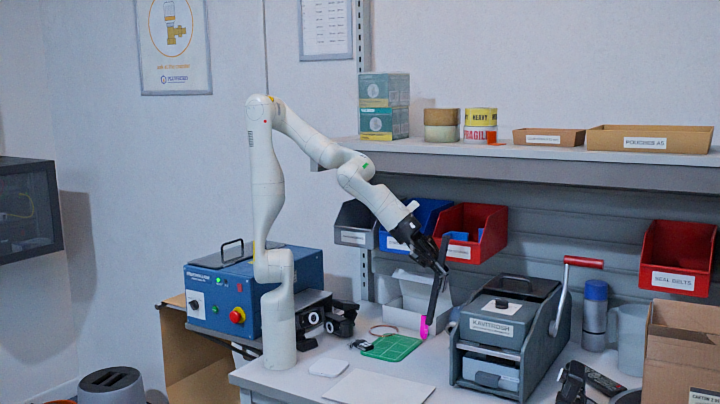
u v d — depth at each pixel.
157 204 2.860
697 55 1.610
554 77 1.813
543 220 1.859
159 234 2.887
